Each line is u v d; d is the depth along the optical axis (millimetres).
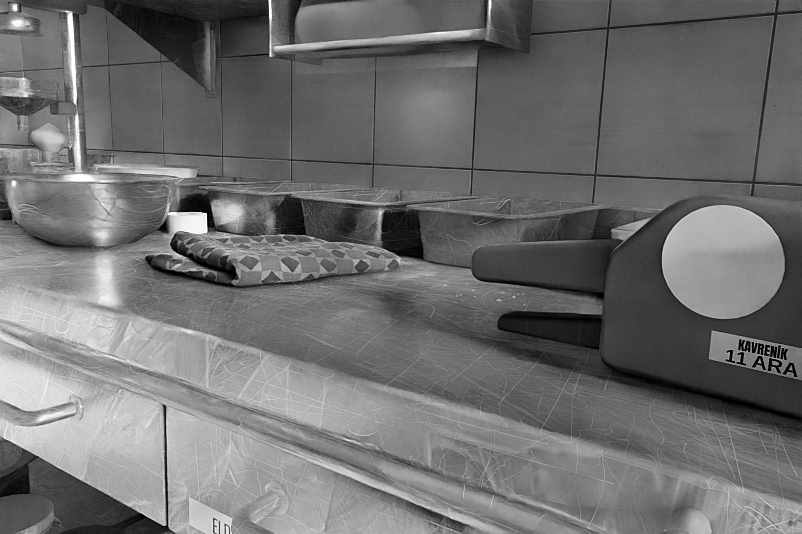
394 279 661
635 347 388
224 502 505
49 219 750
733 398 355
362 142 1180
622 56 906
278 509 464
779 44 802
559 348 445
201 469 517
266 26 1280
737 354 350
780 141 813
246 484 487
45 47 1738
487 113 1032
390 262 693
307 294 582
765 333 340
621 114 916
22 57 1812
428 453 352
